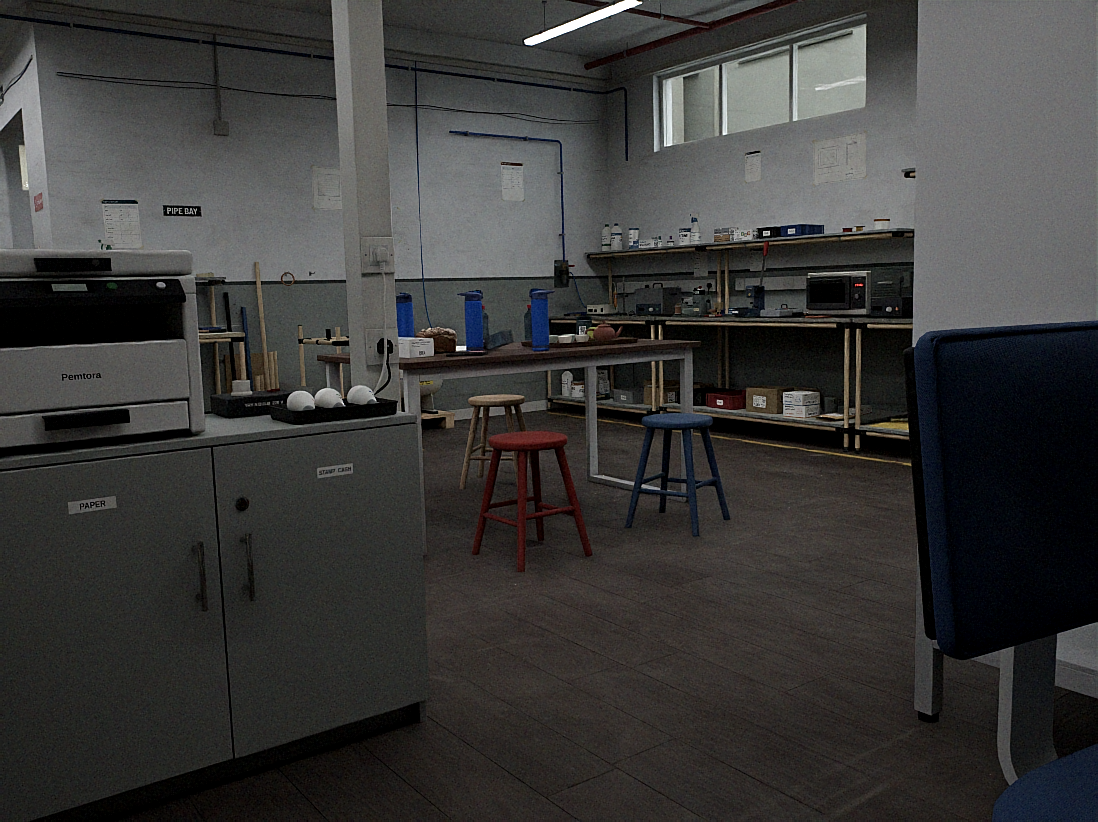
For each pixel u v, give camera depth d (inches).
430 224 285.95
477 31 279.01
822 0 250.16
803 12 255.26
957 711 86.74
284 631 78.01
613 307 307.67
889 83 236.83
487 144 295.47
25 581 66.45
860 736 82.47
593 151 320.10
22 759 67.24
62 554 67.71
